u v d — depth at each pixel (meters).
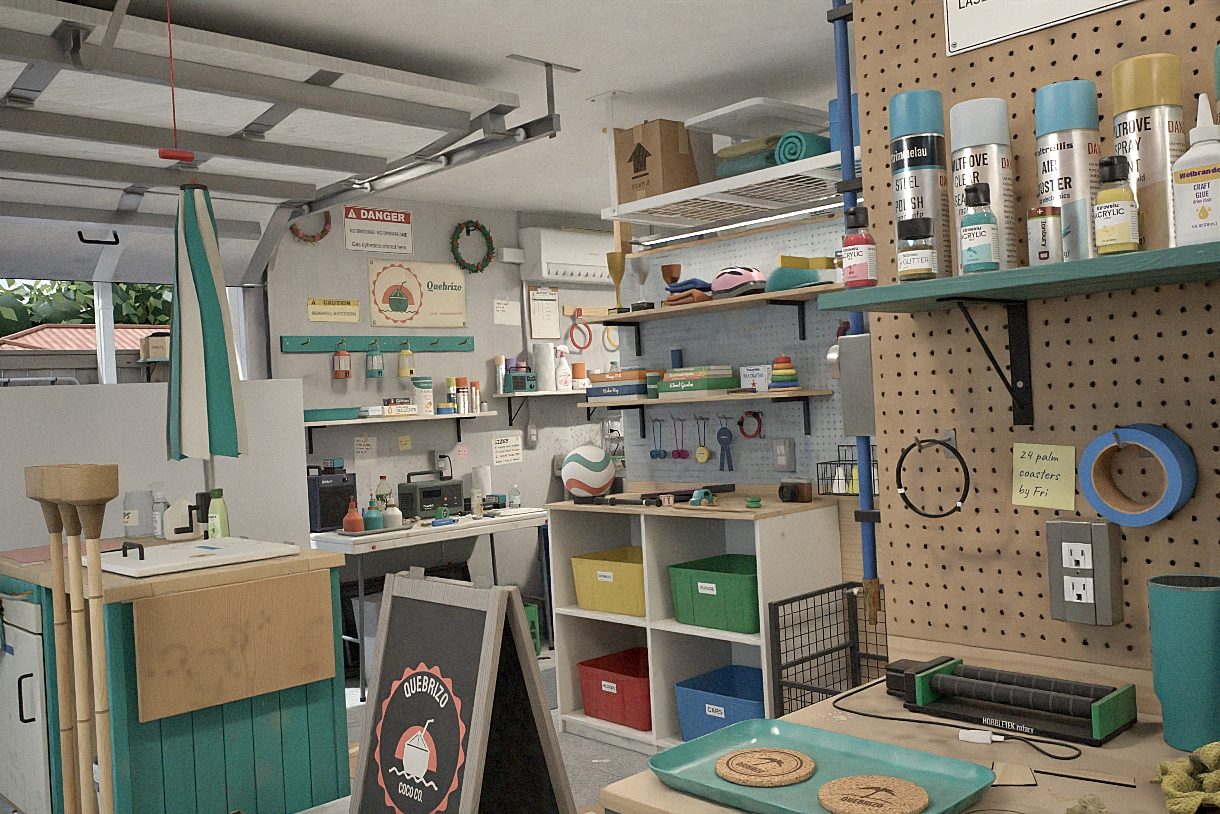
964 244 1.148
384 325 5.652
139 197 4.360
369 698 2.559
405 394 5.730
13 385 6.953
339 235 5.494
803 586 3.599
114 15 2.476
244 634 2.659
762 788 1.038
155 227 4.458
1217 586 1.066
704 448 4.140
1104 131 1.225
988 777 0.997
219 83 3.035
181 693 2.547
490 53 3.480
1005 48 1.306
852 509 3.718
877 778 1.029
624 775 3.683
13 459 3.580
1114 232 1.034
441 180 5.351
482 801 2.672
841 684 3.728
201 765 2.623
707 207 4.141
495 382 6.149
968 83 1.342
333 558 2.860
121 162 3.862
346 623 5.324
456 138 3.860
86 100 3.133
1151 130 1.054
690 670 3.961
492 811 2.651
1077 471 1.302
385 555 5.608
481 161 4.988
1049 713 1.200
